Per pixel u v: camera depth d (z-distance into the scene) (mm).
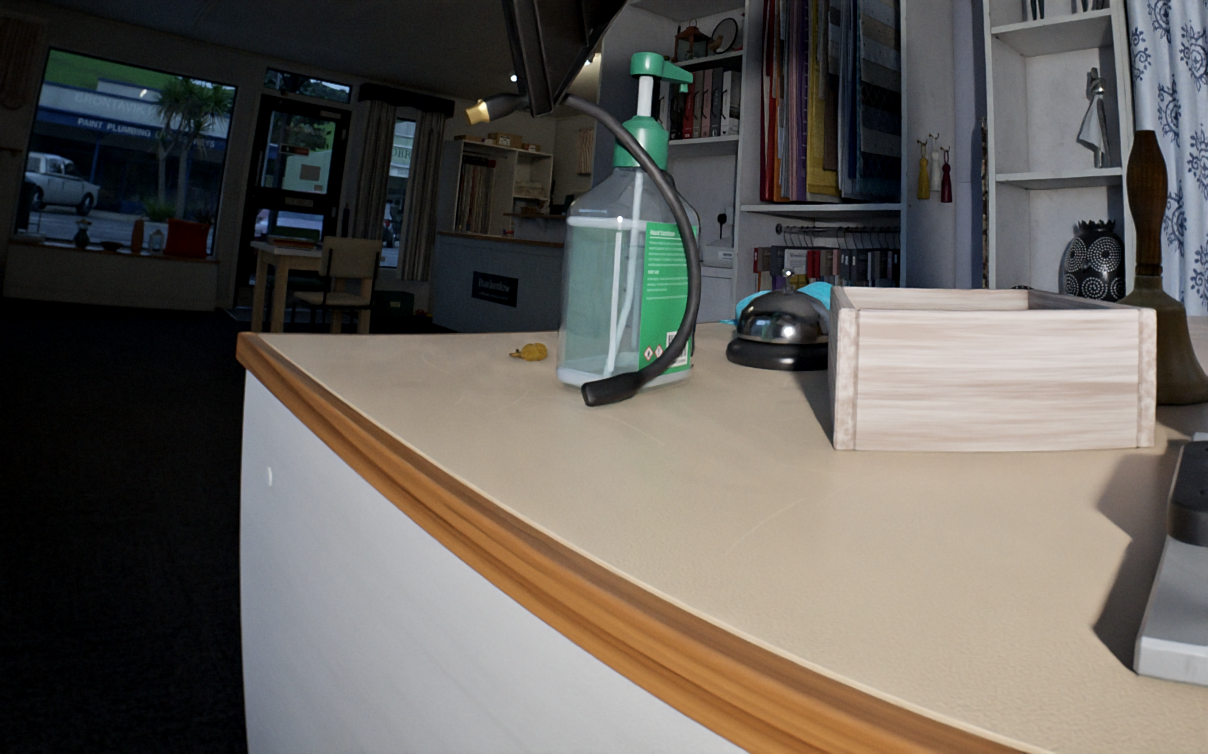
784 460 261
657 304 377
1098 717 96
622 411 326
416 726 195
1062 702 102
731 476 239
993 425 271
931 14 2231
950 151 2225
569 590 152
